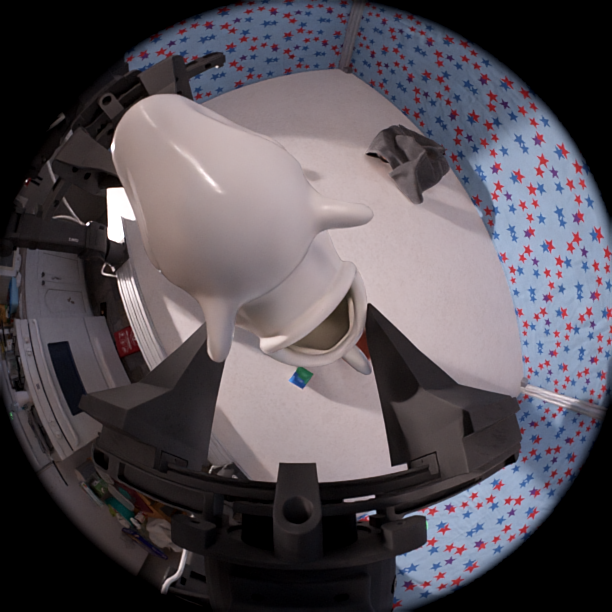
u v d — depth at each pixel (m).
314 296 0.062
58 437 0.316
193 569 0.077
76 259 0.953
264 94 0.425
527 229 0.306
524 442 0.296
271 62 0.341
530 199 0.249
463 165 0.400
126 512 0.439
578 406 0.156
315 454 0.437
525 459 0.242
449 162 0.442
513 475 0.235
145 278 0.416
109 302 1.148
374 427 0.444
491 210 0.403
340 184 0.437
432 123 0.384
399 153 0.393
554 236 0.221
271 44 0.249
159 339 0.414
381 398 0.093
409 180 0.390
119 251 0.364
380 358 0.093
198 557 0.108
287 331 0.066
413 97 0.354
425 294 0.447
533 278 0.348
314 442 0.437
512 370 0.469
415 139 0.375
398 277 0.444
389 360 0.085
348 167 0.438
